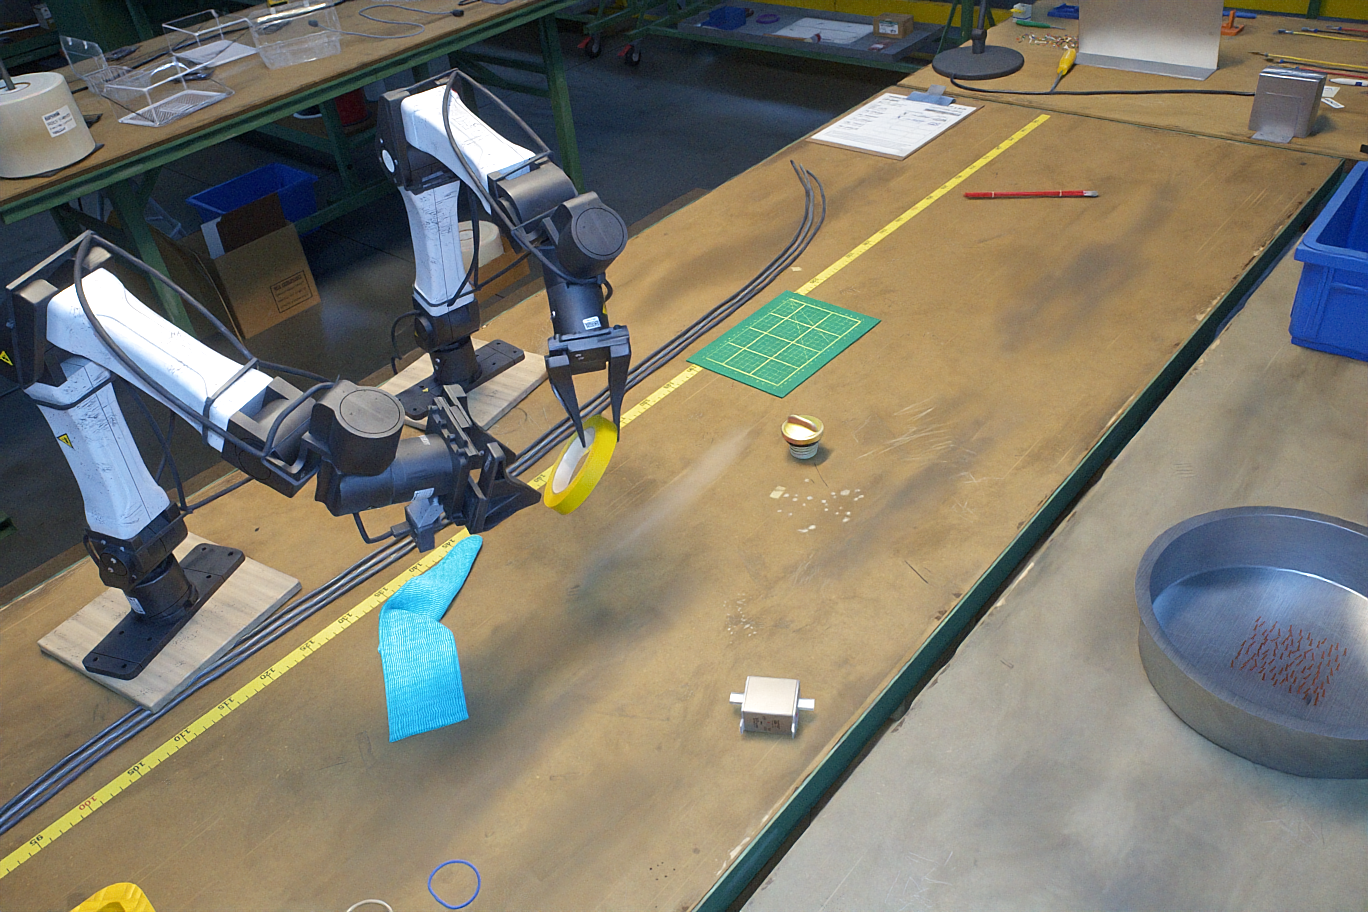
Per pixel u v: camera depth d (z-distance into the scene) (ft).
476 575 4.074
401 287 12.438
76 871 3.216
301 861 3.162
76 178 8.314
